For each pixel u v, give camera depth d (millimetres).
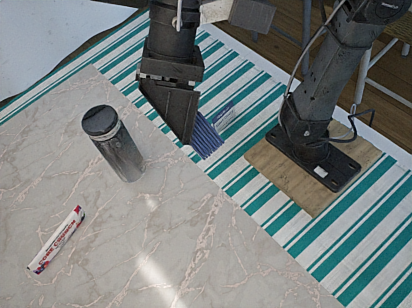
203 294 715
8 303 772
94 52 1128
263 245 742
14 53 1019
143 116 965
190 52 488
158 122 949
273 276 709
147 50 480
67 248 813
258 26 462
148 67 457
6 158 974
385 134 1670
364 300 663
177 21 410
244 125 899
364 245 711
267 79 958
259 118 901
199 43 1069
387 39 1945
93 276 771
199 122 519
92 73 1079
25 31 1008
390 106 1738
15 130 1019
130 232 806
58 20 1066
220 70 1002
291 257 721
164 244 779
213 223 784
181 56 480
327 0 2170
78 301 750
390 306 650
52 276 786
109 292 748
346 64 580
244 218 777
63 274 784
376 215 736
